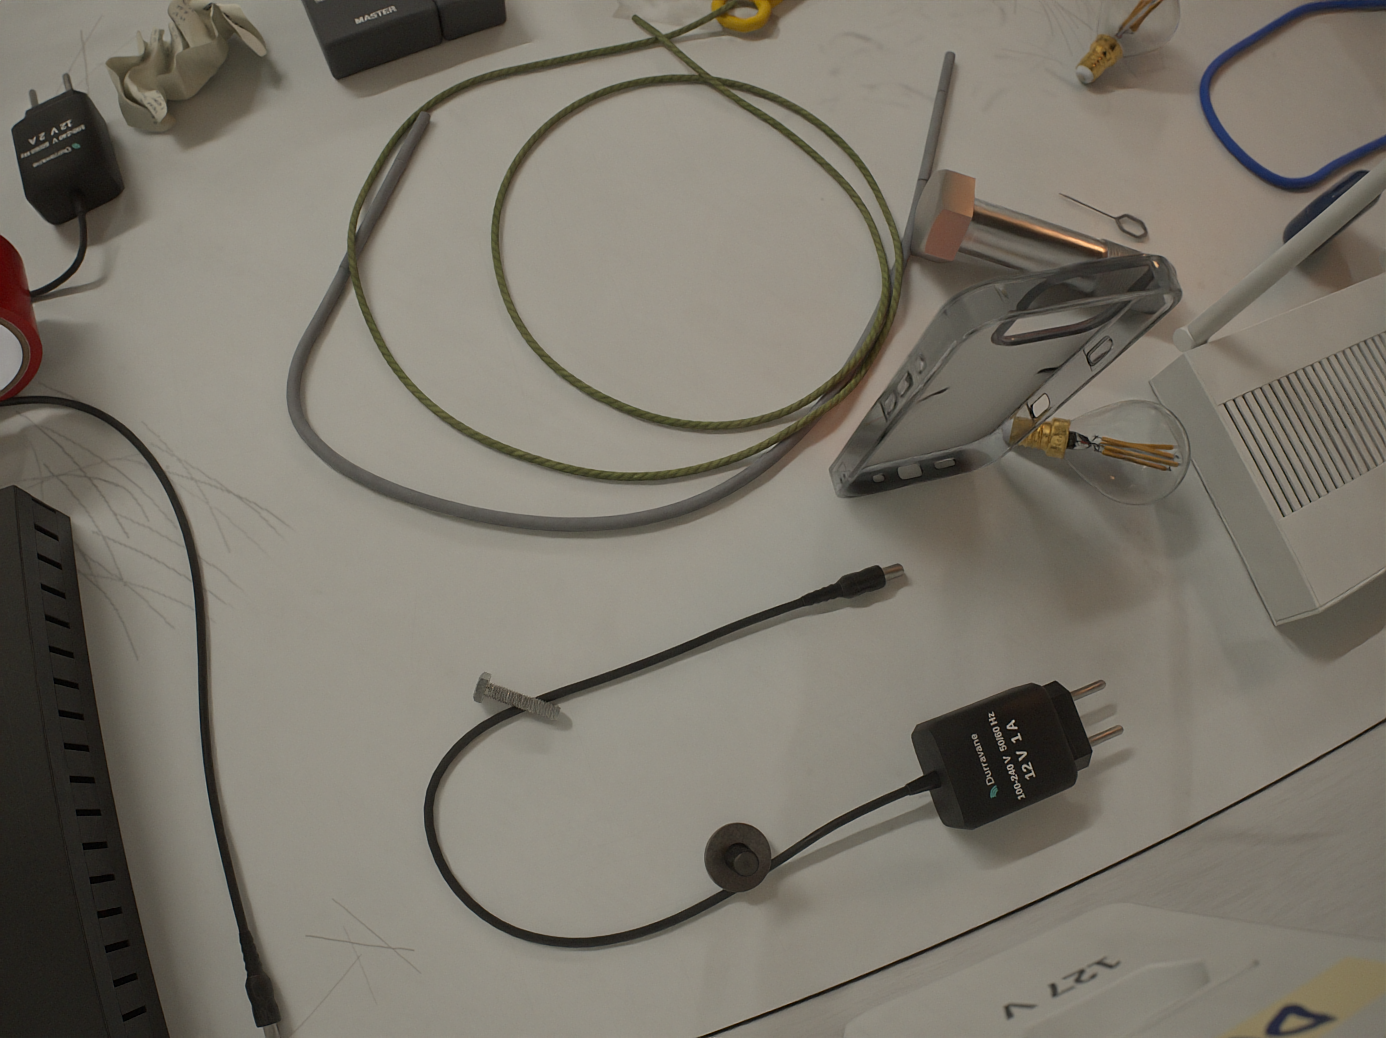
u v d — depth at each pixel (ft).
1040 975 0.552
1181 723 1.172
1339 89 1.589
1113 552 1.239
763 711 1.136
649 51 1.439
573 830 1.075
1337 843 0.832
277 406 1.205
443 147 1.351
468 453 1.207
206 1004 0.973
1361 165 1.529
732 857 1.000
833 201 1.376
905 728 1.143
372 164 1.333
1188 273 1.399
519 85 1.398
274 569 1.139
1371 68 1.626
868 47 1.482
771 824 1.095
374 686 1.106
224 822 1.040
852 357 1.265
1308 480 1.186
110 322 1.222
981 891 1.088
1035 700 1.070
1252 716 1.183
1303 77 1.585
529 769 1.092
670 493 1.213
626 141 1.379
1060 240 1.279
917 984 0.959
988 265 1.365
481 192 1.331
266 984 0.968
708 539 1.198
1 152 1.297
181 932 0.995
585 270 1.304
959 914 1.078
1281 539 1.158
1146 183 1.449
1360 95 1.593
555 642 1.142
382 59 1.378
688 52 1.445
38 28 1.380
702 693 1.137
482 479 1.198
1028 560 1.225
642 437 1.233
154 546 1.133
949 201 1.244
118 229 1.269
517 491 1.196
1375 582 1.262
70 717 1.048
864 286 1.334
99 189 1.244
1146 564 1.238
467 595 1.150
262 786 1.057
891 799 1.068
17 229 1.257
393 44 1.360
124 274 1.247
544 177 1.347
